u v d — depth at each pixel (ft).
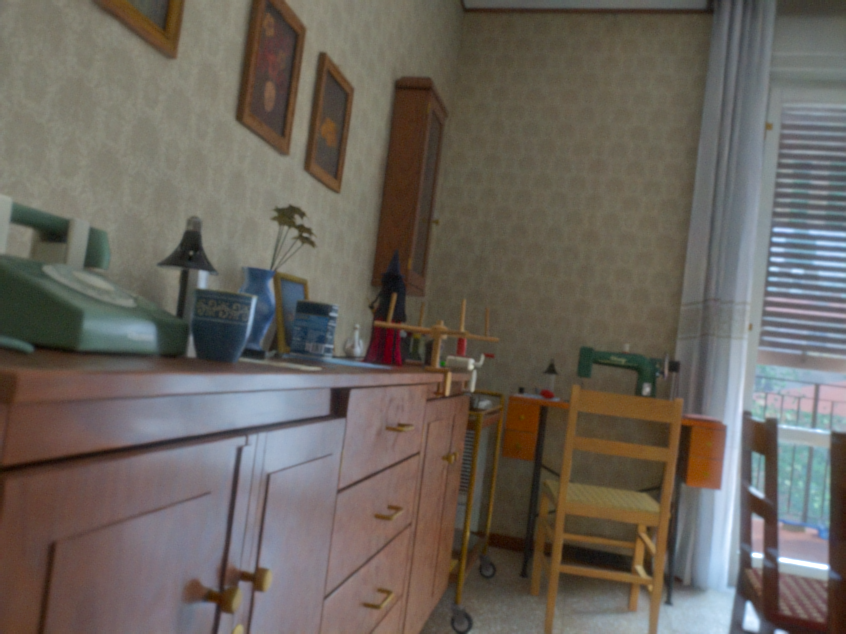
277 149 5.856
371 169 8.334
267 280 4.771
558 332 11.501
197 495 2.210
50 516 1.591
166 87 4.350
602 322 11.351
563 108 11.733
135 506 1.900
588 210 11.524
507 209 11.835
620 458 11.145
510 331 11.683
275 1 5.476
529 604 8.930
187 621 2.217
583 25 11.750
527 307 11.646
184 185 4.653
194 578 2.230
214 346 2.725
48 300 2.191
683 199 11.191
